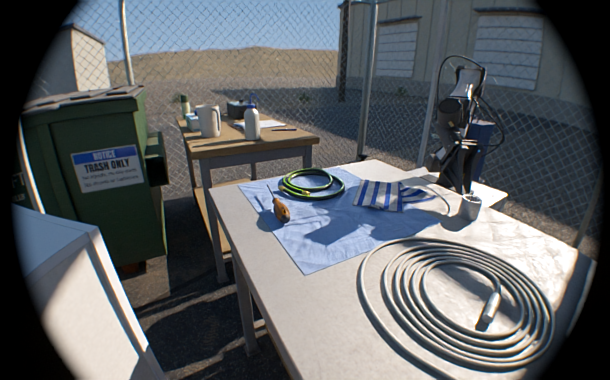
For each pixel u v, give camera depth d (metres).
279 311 0.367
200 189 2.145
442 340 0.322
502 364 0.276
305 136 1.381
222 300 1.312
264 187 0.760
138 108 1.128
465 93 0.725
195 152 1.098
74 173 1.105
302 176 0.846
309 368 0.291
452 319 0.352
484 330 0.331
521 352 0.292
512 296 0.385
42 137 0.963
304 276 0.433
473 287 0.408
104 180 1.186
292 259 0.472
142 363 0.417
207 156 1.130
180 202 2.289
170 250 1.667
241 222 0.584
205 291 1.362
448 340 0.317
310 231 0.554
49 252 0.261
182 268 1.517
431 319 0.349
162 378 0.459
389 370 0.288
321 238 0.531
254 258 0.472
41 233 0.293
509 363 0.276
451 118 0.630
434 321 0.345
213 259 1.604
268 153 1.284
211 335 1.122
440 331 0.328
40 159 1.002
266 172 3.014
